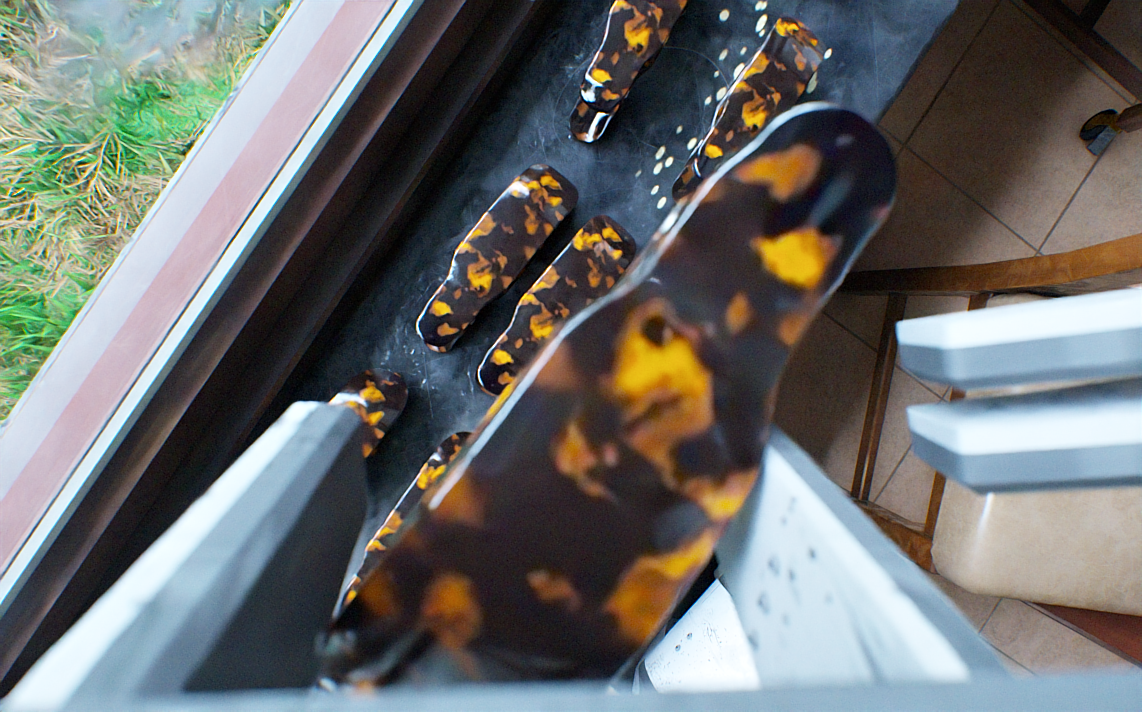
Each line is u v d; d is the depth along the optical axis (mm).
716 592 555
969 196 1188
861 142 78
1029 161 1199
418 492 310
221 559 53
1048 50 1191
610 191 357
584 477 71
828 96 370
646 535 72
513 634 72
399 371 349
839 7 367
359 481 90
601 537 71
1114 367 70
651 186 360
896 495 1206
